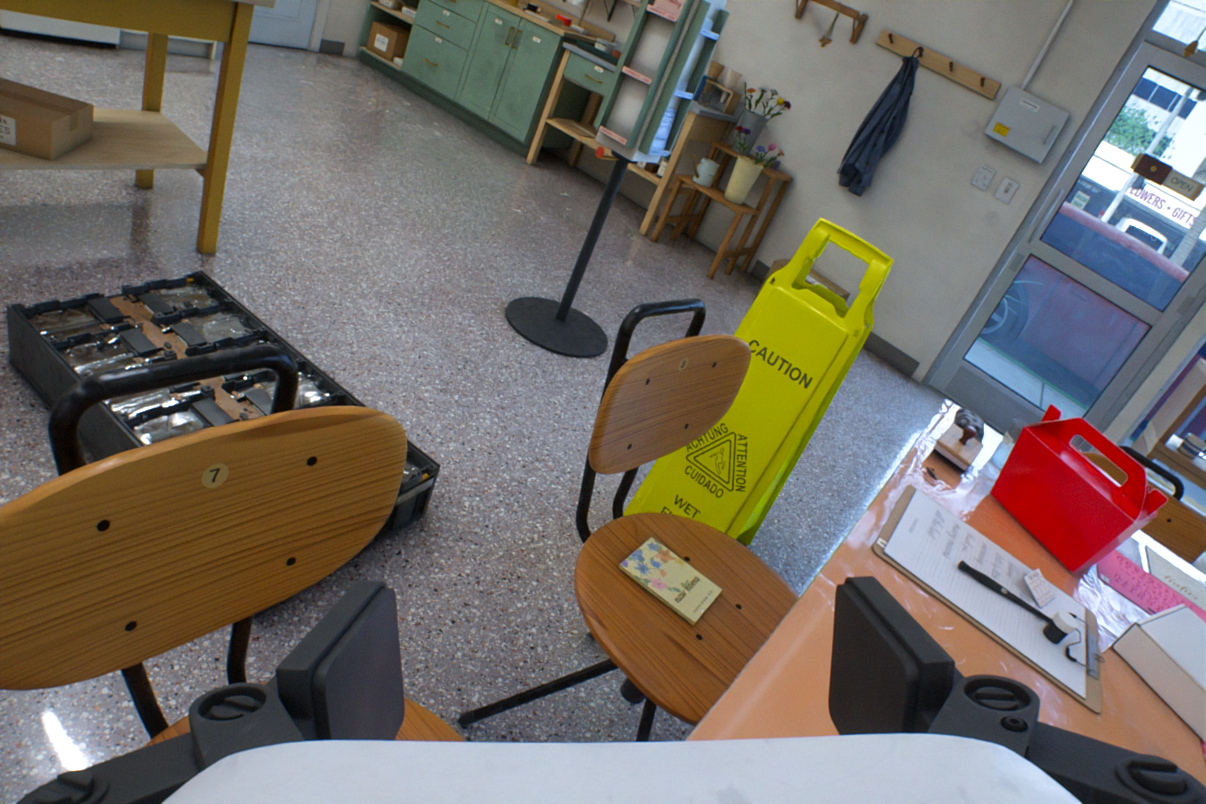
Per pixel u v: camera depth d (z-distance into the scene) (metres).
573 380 2.517
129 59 3.518
